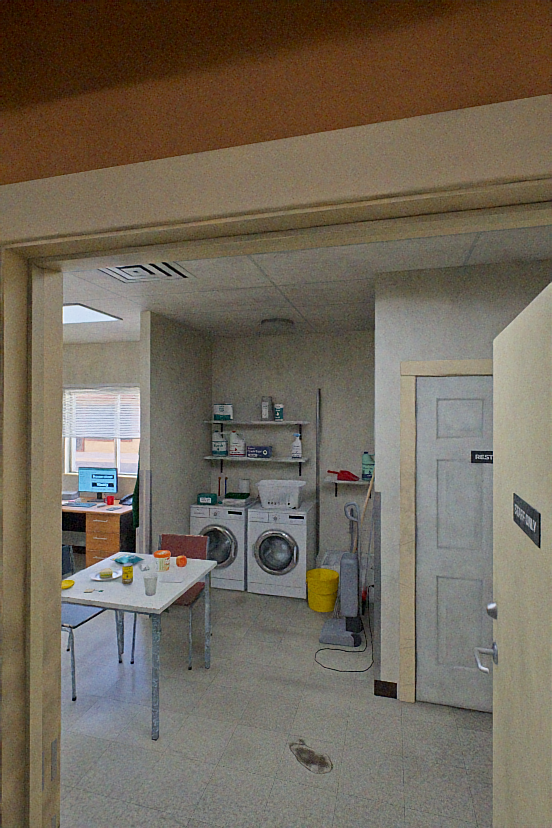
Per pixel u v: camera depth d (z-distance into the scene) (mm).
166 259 749
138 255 701
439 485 2686
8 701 710
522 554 1079
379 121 551
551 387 850
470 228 621
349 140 545
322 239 635
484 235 2200
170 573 2840
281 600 4184
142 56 639
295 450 4615
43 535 781
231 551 4357
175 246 672
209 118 611
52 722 803
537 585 945
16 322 724
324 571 4204
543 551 901
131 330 4691
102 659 3162
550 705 852
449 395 2663
